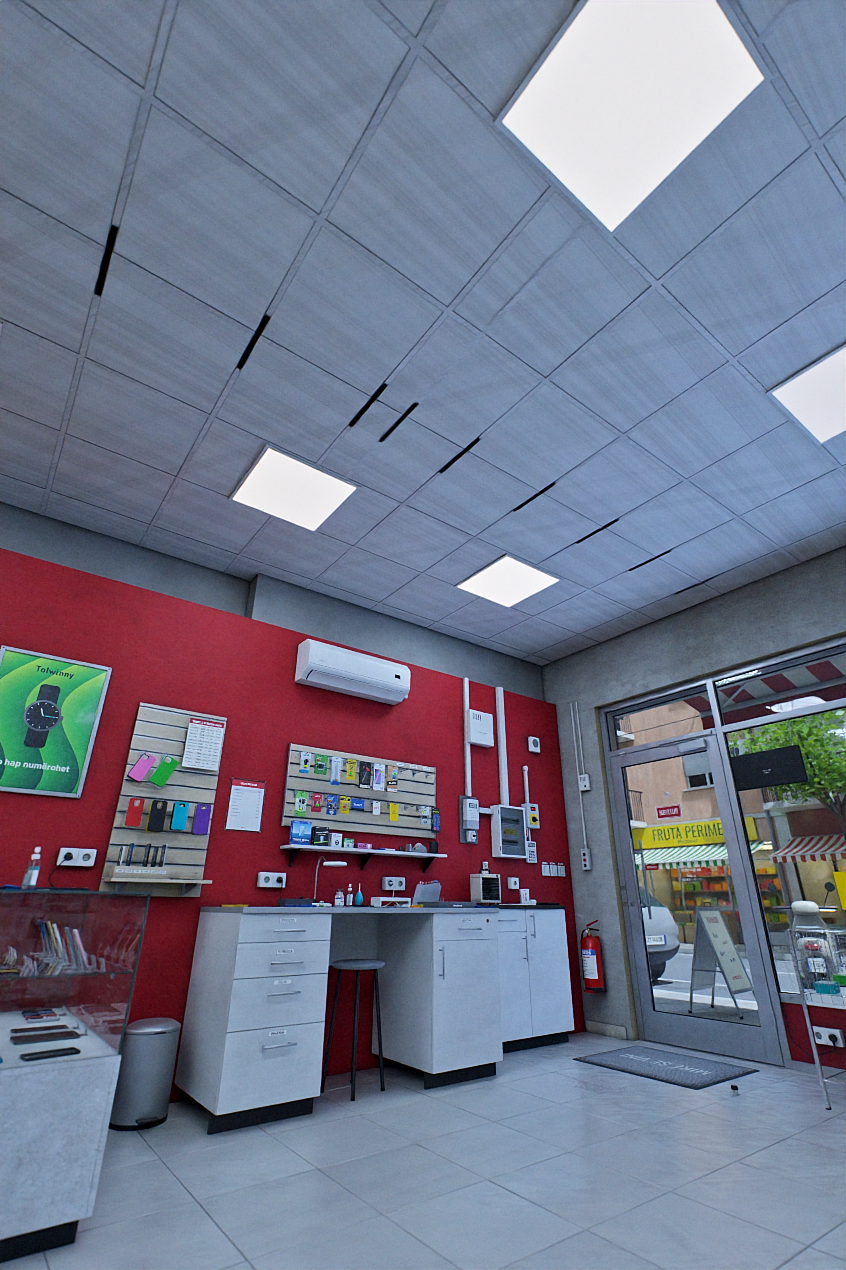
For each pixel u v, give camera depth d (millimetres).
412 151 1959
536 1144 2461
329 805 3880
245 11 1655
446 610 4995
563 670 5874
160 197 2090
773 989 3803
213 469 3392
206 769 3577
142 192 2076
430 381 2817
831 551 4133
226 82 1797
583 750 5424
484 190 2065
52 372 2779
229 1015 2685
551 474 3419
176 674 3678
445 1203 1969
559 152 1950
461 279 2359
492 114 1868
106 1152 2362
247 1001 2748
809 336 2587
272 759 3873
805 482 3474
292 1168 2225
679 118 1864
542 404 2943
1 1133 1697
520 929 4336
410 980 3512
